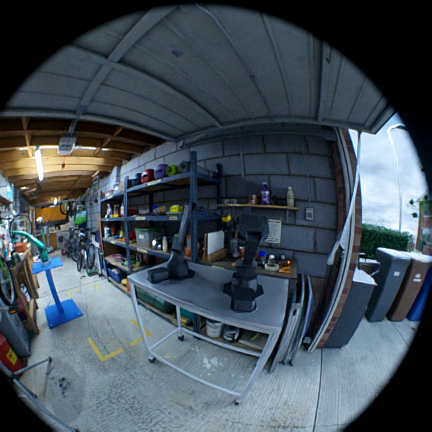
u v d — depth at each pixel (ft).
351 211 2.034
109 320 5.122
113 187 8.803
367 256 4.356
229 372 3.088
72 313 4.713
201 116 3.158
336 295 2.542
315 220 3.380
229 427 1.218
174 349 4.123
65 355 2.386
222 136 3.919
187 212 3.013
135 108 2.398
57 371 1.592
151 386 2.484
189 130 4.023
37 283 5.496
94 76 0.860
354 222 2.111
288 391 1.842
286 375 2.436
